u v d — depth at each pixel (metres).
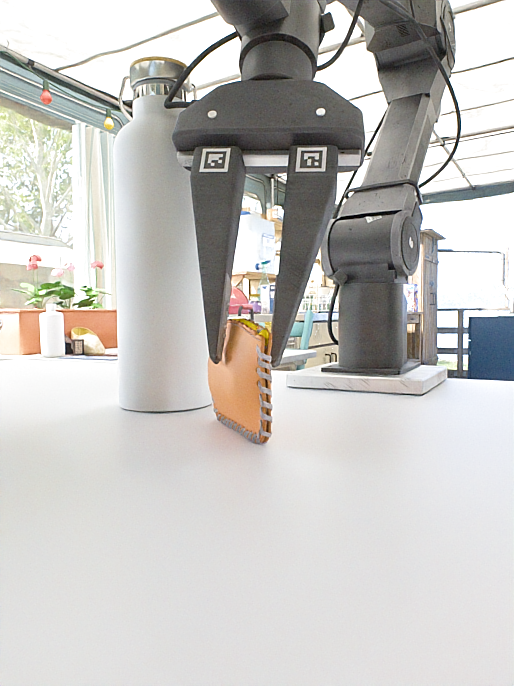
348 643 0.119
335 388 0.506
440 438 0.312
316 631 0.124
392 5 0.515
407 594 0.140
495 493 0.217
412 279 6.432
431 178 0.629
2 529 0.185
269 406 0.289
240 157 0.353
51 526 0.187
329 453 0.281
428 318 6.663
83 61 2.268
